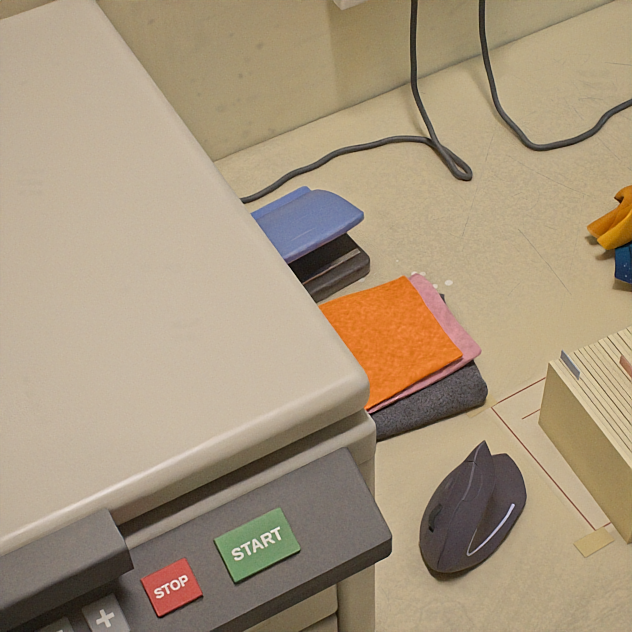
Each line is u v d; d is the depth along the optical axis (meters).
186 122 1.222
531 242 1.195
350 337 1.099
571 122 1.289
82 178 0.801
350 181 1.249
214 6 1.141
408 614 0.974
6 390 0.705
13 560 0.644
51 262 0.760
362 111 1.308
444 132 1.286
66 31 0.887
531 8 1.349
